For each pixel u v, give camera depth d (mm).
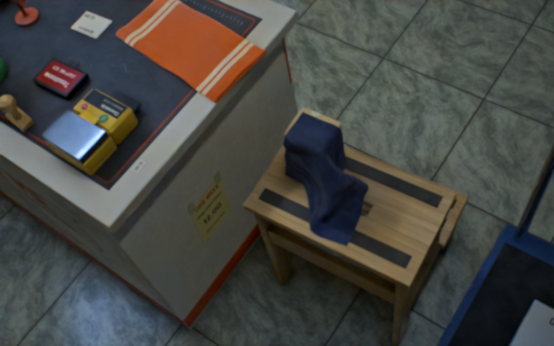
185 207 1294
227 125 1290
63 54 1311
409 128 1822
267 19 1280
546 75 1853
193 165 1247
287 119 1517
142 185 1103
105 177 1124
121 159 1140
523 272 1375
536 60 1888
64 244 1780
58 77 1254
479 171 1713
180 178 1228
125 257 1246
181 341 1577
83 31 1338
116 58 1282
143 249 1229
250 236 1639
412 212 1196
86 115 1134
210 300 1609
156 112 1188
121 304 1655
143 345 1586
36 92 1263
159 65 1253
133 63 1267
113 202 1093
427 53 1964
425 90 1887
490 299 1354
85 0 1394
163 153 1134
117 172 1126
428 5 2073
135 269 1300
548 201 1637
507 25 1978
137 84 1234
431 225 1176
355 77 1954
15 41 1354
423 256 1145
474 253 1590
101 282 1698
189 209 1310
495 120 1794
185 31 1289
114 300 1664
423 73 1923
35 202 1473
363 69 1966
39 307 1685
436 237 1297
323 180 1144
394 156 1778
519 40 1938
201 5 1330
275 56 1330
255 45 1235
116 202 1092
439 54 1954
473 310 1346
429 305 1535
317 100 1927
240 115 1317
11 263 1771
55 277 1727
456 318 1345
